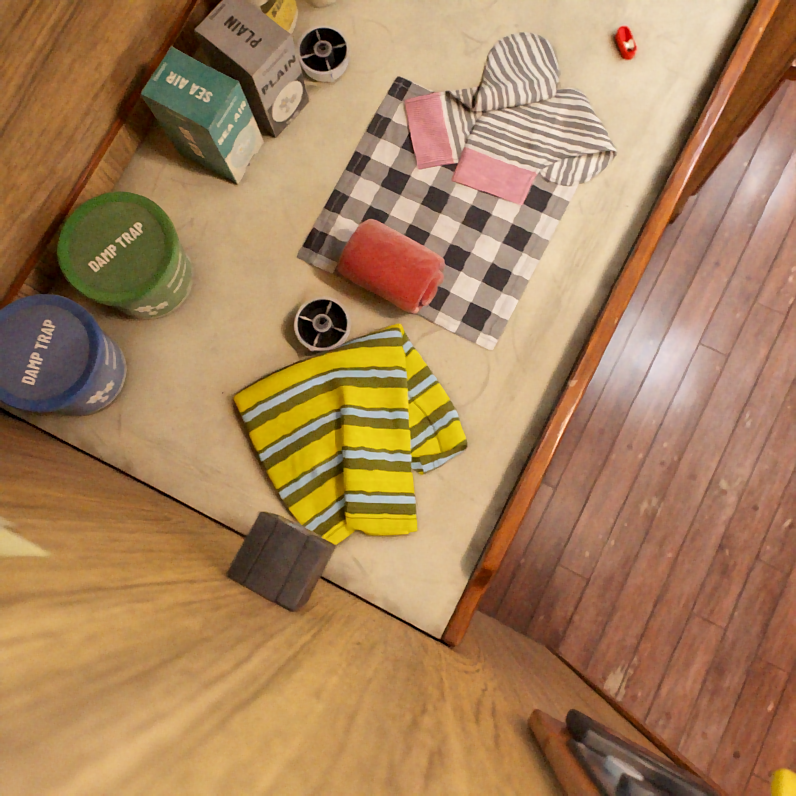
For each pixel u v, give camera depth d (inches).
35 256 28.56
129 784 6.71
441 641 28.03
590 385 63.31
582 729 17.54
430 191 30.51
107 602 11.59
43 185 27.49
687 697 58.67
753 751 57.89
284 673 12.67
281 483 28.17
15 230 27.24
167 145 31.27
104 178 30.11
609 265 29.79
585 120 30.40
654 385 63.15
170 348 29.69
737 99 48.55
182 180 30.97
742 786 57.48
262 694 10.98
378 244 27.63
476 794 11.63
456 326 29.46
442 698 17.53
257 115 30.44
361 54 31.77
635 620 59.79
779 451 61.87
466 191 30.47
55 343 26.39
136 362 29.63
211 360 29.56
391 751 11.49
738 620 59.59
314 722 10.94
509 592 60.44
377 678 16.00
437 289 29.77
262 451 28.32
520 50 31.43
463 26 31.87
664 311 64.29
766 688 58.65
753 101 48.09
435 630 27.46
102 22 26.59
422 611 27.59
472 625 42.84
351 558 28.01
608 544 60.90
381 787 9.78
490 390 29.02
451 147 30.72
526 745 17.30
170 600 13.59
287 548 18.63
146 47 29.28
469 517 28.16
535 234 30.06
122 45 28.01
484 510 28.19
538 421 28.74
